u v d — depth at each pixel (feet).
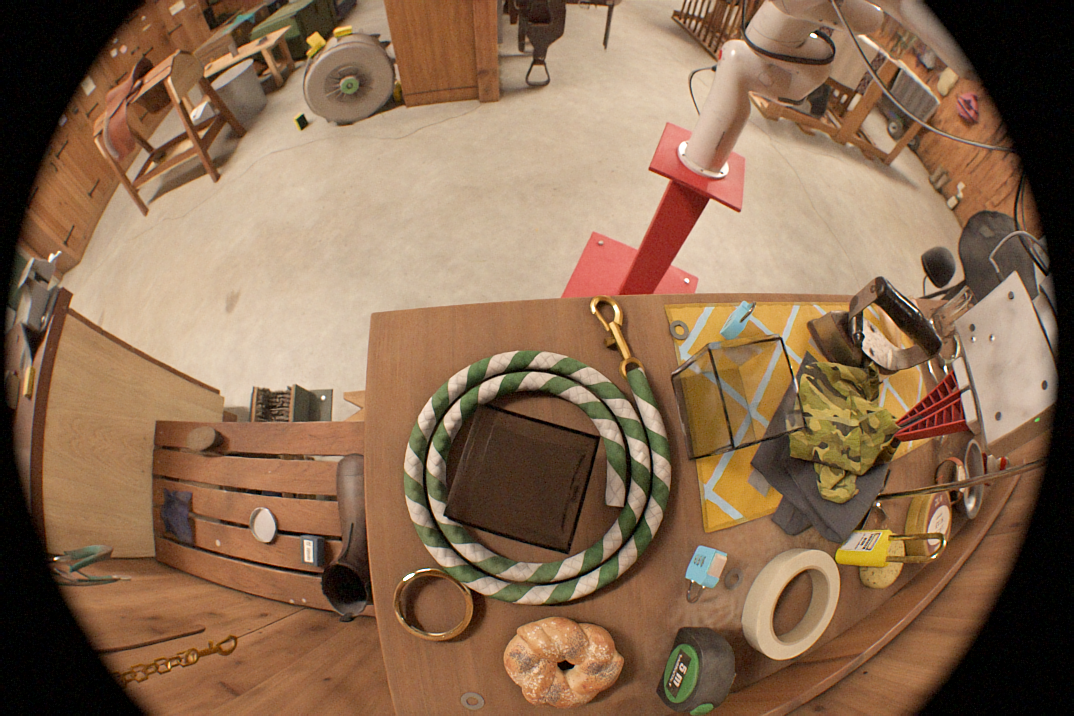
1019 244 1.350
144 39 3.882
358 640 1.482
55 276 4.143
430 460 0.902
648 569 0.861
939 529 0.721
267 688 0.760
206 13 7.181
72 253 4.271
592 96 6.057
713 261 4.718
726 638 0.773
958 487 0.505
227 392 3.811
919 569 0.769
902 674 0.357
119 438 1.730
